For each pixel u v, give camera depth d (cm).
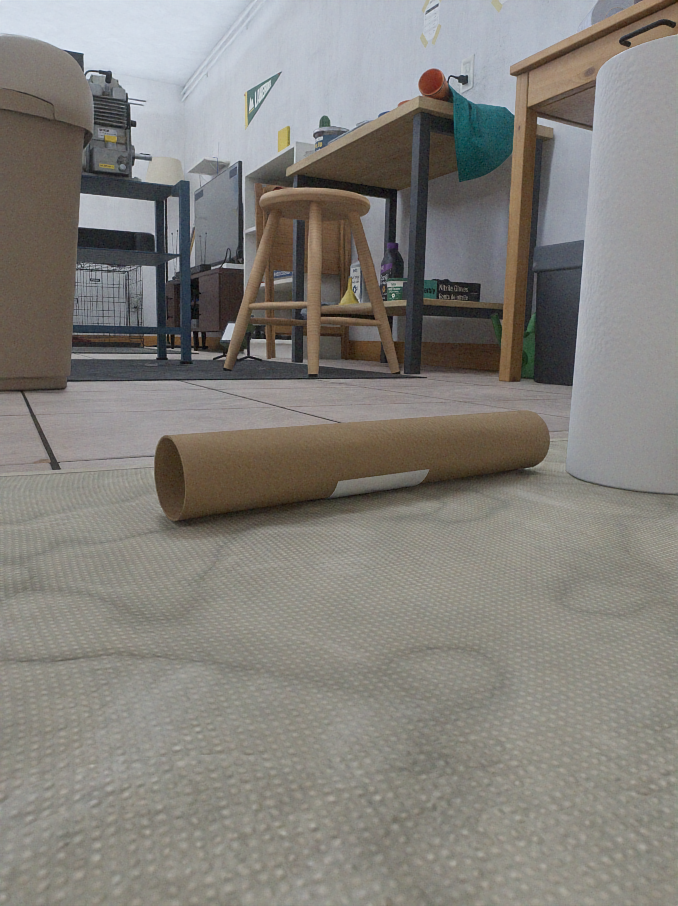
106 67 509.4
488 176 223.1
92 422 70.2
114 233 211.4
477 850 11.9
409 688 17.6
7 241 99.9
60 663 18.4
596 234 42.9
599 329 42.9
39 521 32.2
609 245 41.8
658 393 40.6
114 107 210.3
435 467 40.6
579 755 14.8
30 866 11.2
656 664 19.1
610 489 42.7
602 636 21.0
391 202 267.0
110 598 23.1
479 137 177.7
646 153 39.2
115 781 13.5
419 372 188.9
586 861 11.7
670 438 40.8
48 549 28.1
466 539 31.1
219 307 365.1
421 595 24.1
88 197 528.0
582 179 187.9
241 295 369.9
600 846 12.0
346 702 16.8
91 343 490.3
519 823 12.6
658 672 18.7
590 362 43.9
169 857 11.5
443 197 245.9
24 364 105.5
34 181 100.4
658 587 25.4
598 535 32.2
